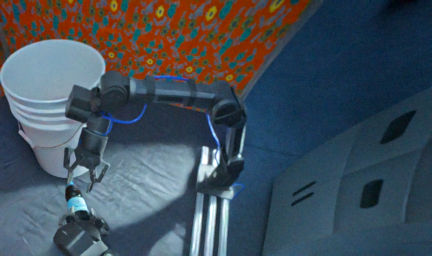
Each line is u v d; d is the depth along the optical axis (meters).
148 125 1.027
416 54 2.402
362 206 1.156
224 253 0.772
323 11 2.765
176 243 0.808
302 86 2.422
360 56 2.480
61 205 0.868
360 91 2.322
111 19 0.815
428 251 1.125
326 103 2.308
